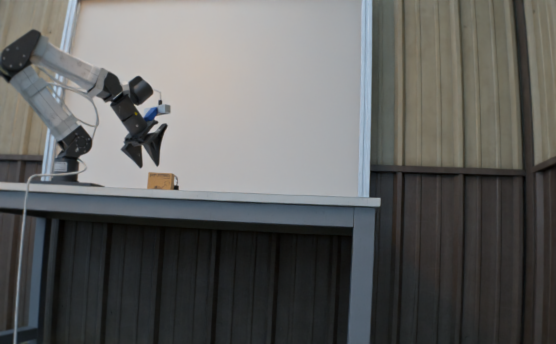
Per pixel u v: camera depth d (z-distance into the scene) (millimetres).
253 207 1060
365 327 989
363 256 1013
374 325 1716
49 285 1893
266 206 1057
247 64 1866
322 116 1795
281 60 1851
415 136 1810
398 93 1825
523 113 1773
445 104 1815
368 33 1781
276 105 1824
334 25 1846
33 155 1968
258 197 1052
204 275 1823
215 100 1860
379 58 1872
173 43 1924
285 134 1802
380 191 1793
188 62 1901
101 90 1220
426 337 1689
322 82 1815
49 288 1891
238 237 1831
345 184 1744
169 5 1956
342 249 1777
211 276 1800
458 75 1808
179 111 1872
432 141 1799
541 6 1605
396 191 1771
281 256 1800
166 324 1810
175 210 1082
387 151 1814
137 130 1303
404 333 1702
